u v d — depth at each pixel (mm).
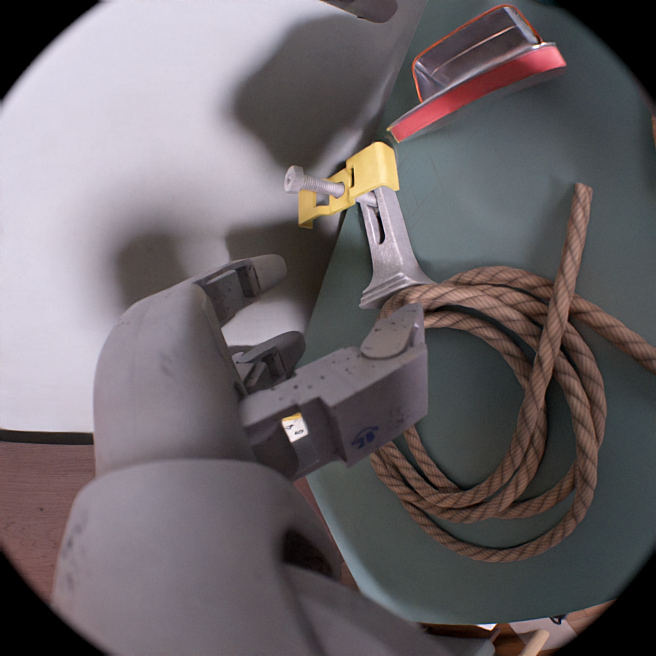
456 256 141
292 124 190
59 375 229
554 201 84
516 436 95
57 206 133
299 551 52
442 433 152
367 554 219
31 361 193
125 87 104
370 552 214
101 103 102
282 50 136
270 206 238
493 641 534
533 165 89
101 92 95
